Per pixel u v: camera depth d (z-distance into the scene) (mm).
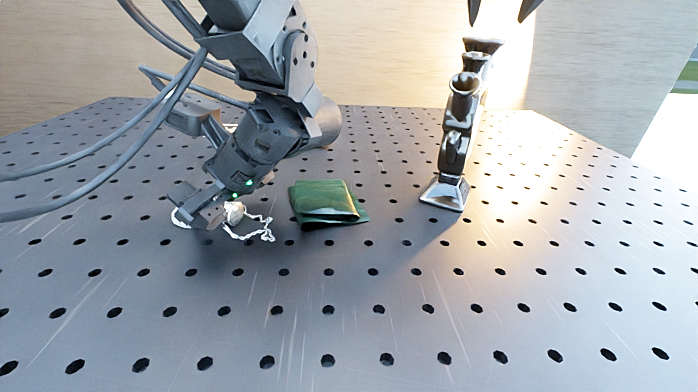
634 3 1063
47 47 1045
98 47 1053
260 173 332
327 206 418
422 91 1184
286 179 531
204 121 329
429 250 386
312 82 292
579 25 1090
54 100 1135
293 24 260
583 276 359
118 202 446
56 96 1128
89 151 229
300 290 321
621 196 535
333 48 1090
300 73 275
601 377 256
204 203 329
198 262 349
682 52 1156
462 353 269
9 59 1058
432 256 376
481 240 409
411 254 378
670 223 467
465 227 433
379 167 591
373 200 484
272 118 293
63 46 1046
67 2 983
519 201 503
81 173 515
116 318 282
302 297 313
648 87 1219
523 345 278
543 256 386
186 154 601
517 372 256
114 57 1071
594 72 1178
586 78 1189
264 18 236
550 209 486
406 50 1105
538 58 1142
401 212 458
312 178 539
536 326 296
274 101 309
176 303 299
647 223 464
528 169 616
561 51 1133
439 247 392
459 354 268
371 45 1091
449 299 320
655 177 617
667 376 259
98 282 317
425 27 1070
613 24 1094
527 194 525
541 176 590
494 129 835
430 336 281
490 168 611
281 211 445
